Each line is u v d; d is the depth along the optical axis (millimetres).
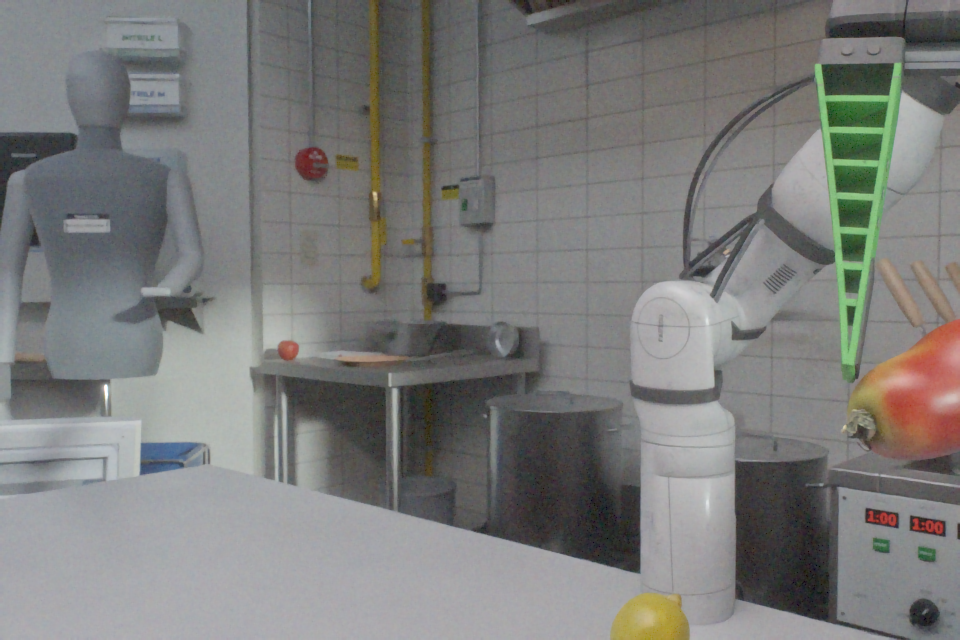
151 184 2236
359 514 1269
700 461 843
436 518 2582
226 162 2817
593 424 2181
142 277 2267
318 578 991
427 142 3133
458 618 870
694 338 830
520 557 1064
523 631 836
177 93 2723
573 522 2174
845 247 325
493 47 2959
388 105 3196
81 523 1227
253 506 1318
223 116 2810
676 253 2502
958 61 336
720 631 834
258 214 2842
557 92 2778
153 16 2783
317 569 1023
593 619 866
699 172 819
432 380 2457
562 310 2794
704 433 842
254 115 2838
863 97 330
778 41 2273
